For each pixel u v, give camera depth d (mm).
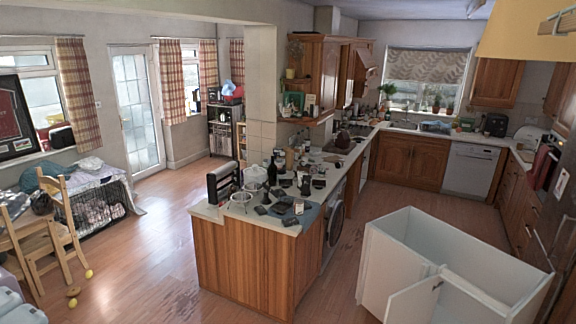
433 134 4258
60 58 3194
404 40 4569
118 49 4078
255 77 2763
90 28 3545
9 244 2160
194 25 5030
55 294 2601
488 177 4117
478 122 4468
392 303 1651
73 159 3648
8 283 1900
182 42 4866
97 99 3785
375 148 4686
